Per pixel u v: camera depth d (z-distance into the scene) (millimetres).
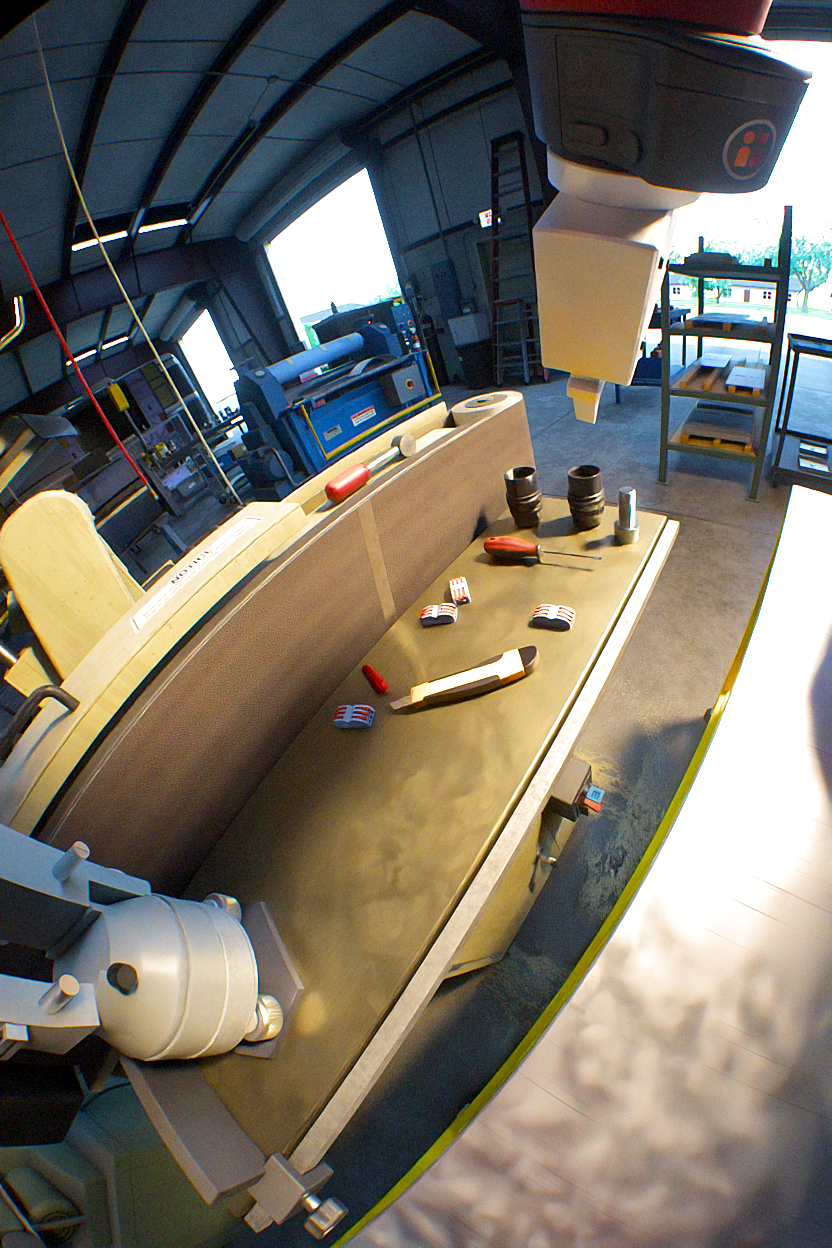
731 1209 79
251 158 2191
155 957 118
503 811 260
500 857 245
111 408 6443
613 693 1258
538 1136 136
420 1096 585
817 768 257
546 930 838
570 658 338
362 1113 548
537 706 312
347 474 360
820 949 177
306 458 2754
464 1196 108
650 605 1485
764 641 345
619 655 345
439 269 4022
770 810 247
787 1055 140
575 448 2650
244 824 278
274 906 229
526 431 522
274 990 182
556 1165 121
